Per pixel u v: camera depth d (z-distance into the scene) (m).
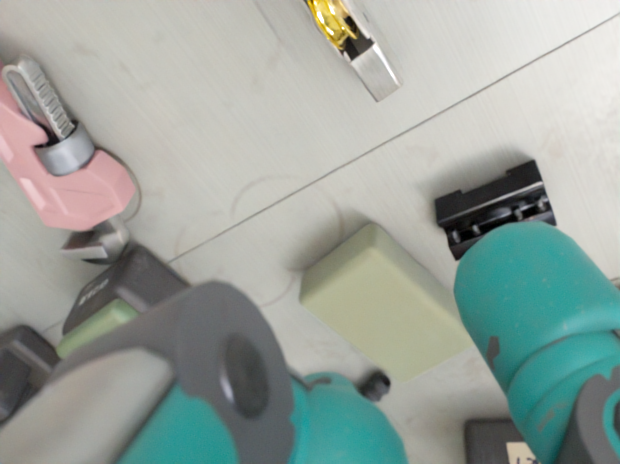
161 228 0.378
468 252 0.115
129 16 0.290
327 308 0.368
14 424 0.052
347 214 0.356
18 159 0.330
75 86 0.318
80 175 0.324
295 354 0.446
